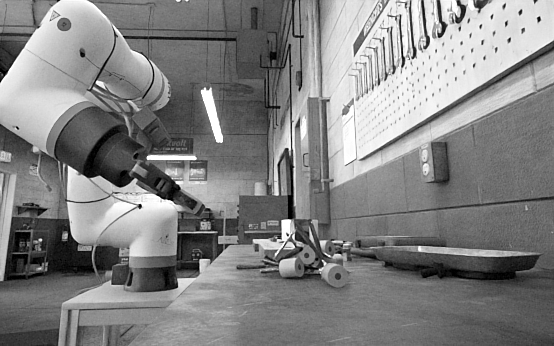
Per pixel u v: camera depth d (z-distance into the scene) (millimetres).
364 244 894
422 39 1058
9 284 6563
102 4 5593
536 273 574
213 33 6437
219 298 378
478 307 331
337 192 2201
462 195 925
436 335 246
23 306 4688
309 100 2523
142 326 3706
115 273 1059
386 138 1374
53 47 533
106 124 543
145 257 1042
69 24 535
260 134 9637
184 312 316
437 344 227
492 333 250
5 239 7127
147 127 527
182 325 273
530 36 677
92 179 1028
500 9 758
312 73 2731
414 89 1146
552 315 300
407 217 1241
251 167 9499
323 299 371
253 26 5617
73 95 558
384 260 641
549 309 322
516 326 267
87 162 533
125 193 9204
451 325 270
